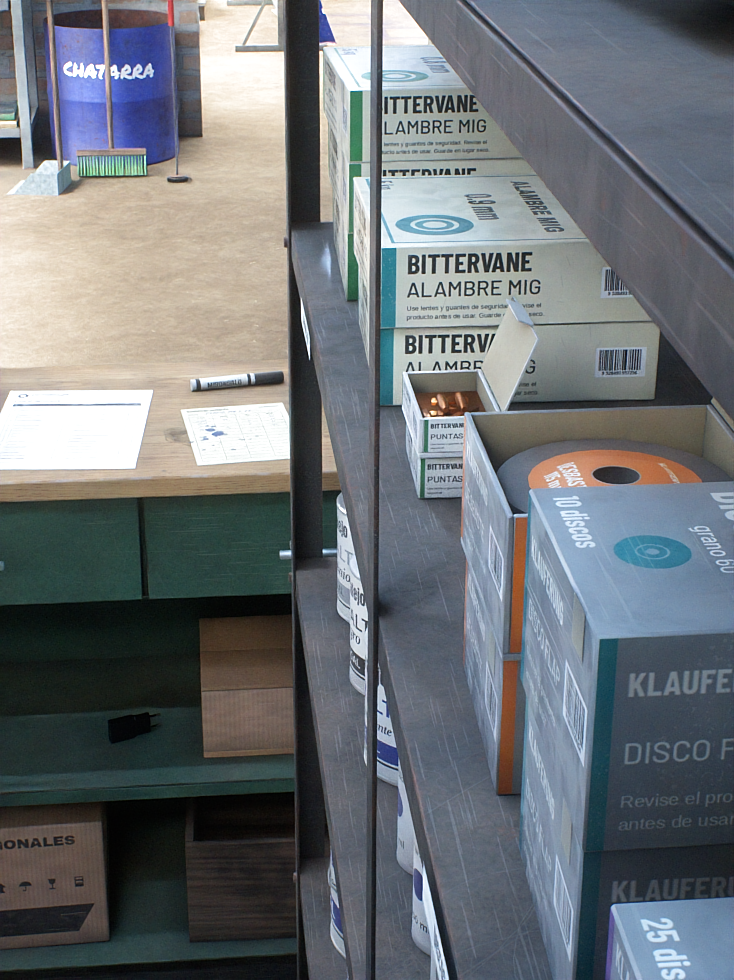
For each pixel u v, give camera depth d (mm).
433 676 937
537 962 722
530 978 712
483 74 576
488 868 781
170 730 2683
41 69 8108
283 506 2359
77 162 7529
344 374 1370
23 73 7537
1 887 2635
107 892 2735
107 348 5511
